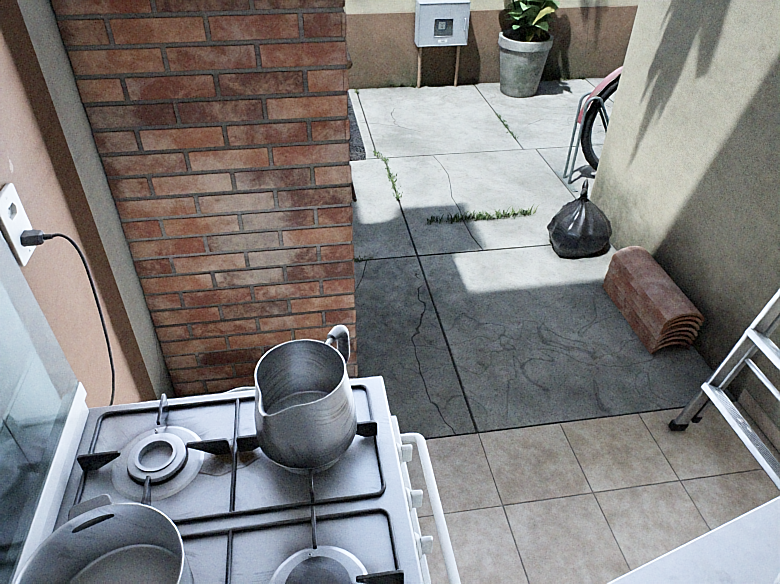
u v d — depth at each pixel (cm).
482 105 442.0
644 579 76.4
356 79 461.5
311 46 132.2
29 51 108.4
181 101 135.7
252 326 179.9
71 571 75.3
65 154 120.7
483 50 463.0
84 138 132.2
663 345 234.9
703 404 198.7
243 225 157.8
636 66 263.8
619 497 186.6
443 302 261.1
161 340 177.6
